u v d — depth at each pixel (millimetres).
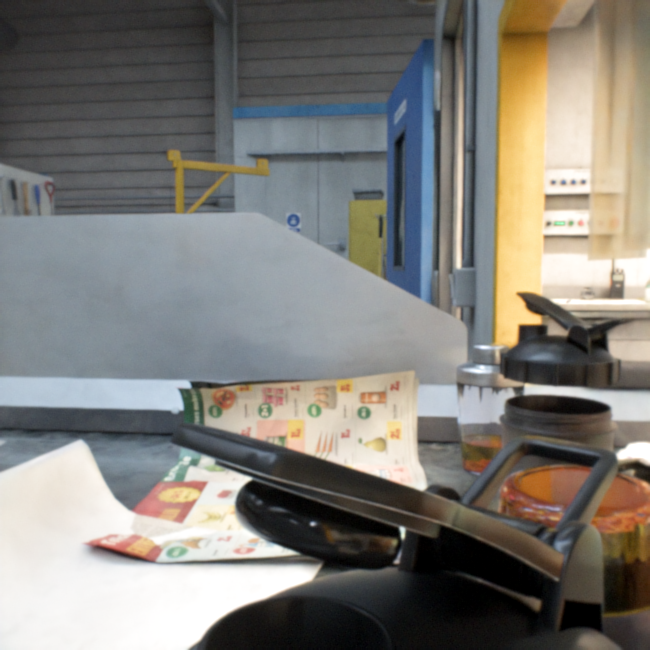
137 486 703
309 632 86
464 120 1555
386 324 919
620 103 2965
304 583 115
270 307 937
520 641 89
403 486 64
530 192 987
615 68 2934
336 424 814
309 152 8471
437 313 909
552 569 92
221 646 80
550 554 92
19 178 3637
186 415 814
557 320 486
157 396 956
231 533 570
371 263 6544
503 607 98
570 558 96
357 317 923
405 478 724
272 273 932
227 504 643
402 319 916
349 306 923
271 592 469
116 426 936
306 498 69
